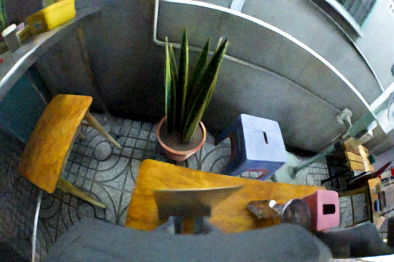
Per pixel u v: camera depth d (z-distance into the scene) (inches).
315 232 10.57
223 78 25.12
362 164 26.34
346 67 38.20
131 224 9.22
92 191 25.37
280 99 26.88
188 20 16.25
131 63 23.35
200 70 19.50
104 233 3.13
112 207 24.95
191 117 20.51
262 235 3.49
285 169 35.63
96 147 30.68
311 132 34.30
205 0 34.06
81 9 11.94
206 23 16.47
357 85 42.42
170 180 11.78
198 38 18.84
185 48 15.83
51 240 15.36
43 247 13.18
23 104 18.71
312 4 23.55
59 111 15.33
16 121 17.04
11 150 20.53
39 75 22.49
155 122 37.52
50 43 5.95
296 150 42.41
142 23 16.54
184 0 15.23
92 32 16.48
